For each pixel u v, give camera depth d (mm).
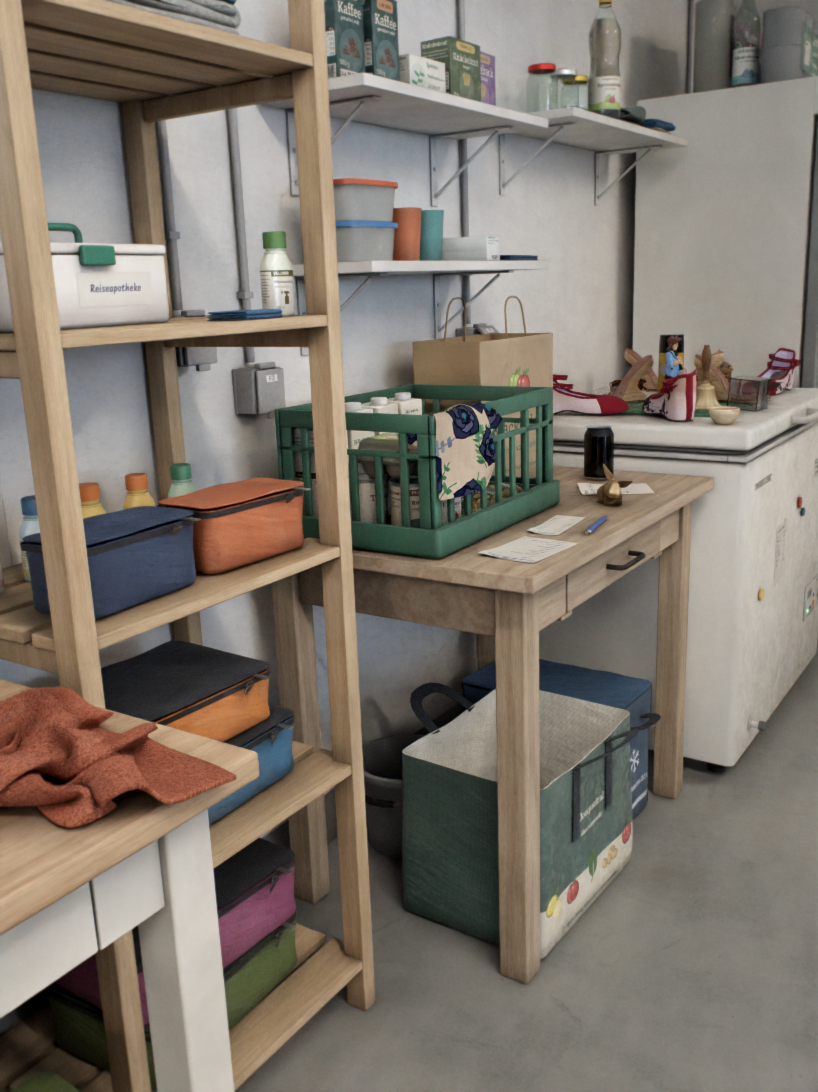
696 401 2590
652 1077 1574
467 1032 1683
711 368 2699
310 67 1368
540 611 1690
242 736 1515
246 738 1507
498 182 2580
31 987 811
